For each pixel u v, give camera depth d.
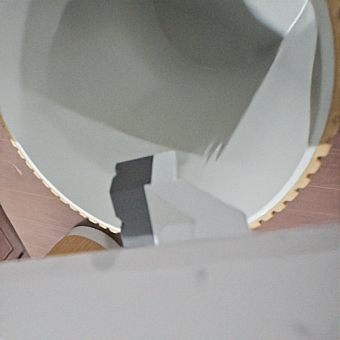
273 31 0.147
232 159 0.129
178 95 0.165
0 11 0.092
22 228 0.412
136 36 0.156
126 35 0.151
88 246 0.321
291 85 0.115
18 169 0.320
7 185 0.351
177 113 0.160
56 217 0.356
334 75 0.065
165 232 0.054
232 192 0.117
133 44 0.156
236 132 0.137
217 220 0.052
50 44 0.119
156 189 0.066
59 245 0.331
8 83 0.111
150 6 0.159
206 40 0.162
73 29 0.125
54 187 0.134
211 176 0.132
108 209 0.139
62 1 0.112
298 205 0.212
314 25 0.108
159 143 0.153
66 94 0.134
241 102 0.147
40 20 0.109
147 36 0.162
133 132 0.153
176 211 0.059
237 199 0.113
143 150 0.151
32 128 0.126
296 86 0.109
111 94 0.150
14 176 0.332
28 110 0.122
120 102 0.153
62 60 0.127
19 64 0.111
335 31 0.060
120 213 0.076
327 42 0.061
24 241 0.438
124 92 0.154
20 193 0.352
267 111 0.126
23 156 0.128
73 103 0.137
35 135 0.127
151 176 0.071
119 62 0.152
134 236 0.080
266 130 0.119
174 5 0.157
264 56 0.155
